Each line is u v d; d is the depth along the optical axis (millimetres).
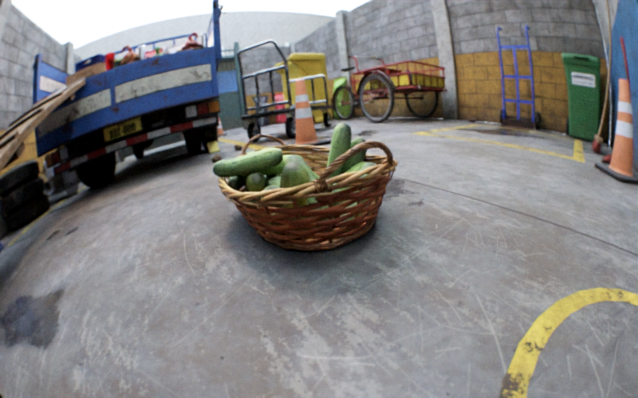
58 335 155
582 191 466
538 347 154
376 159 530
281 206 410
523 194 518
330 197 340
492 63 2416
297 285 330
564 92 1699
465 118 3088
